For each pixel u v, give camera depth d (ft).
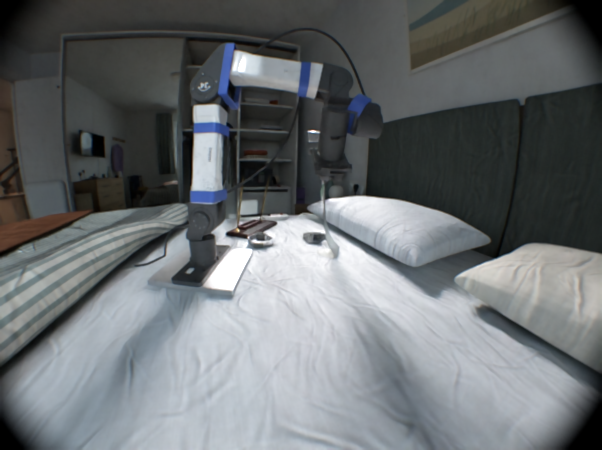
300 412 0.479
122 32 3.457
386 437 0.381
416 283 1.243
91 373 0.460
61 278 0.632
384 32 2.966
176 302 0.991
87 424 0.311
